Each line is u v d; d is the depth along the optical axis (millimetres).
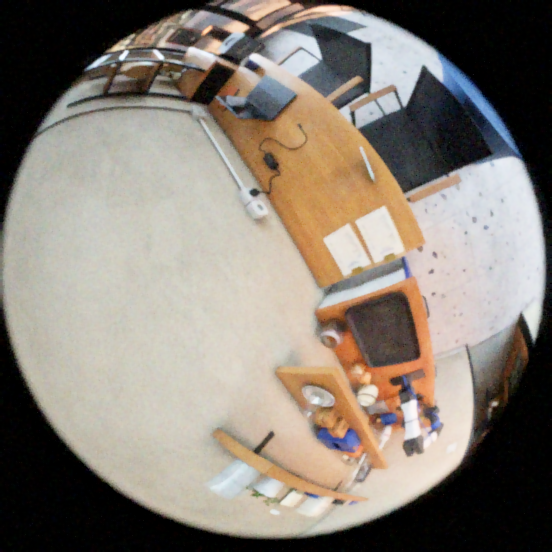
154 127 562
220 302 534
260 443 385
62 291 210
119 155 411
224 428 357
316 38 359
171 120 655
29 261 120
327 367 435
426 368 532
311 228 861
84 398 149
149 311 377
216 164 768
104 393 202
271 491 177
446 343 1070
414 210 1039
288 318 706
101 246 327
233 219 709
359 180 644
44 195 162
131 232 404
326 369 429
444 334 1080
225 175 782
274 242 833
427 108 363
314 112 614
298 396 532
